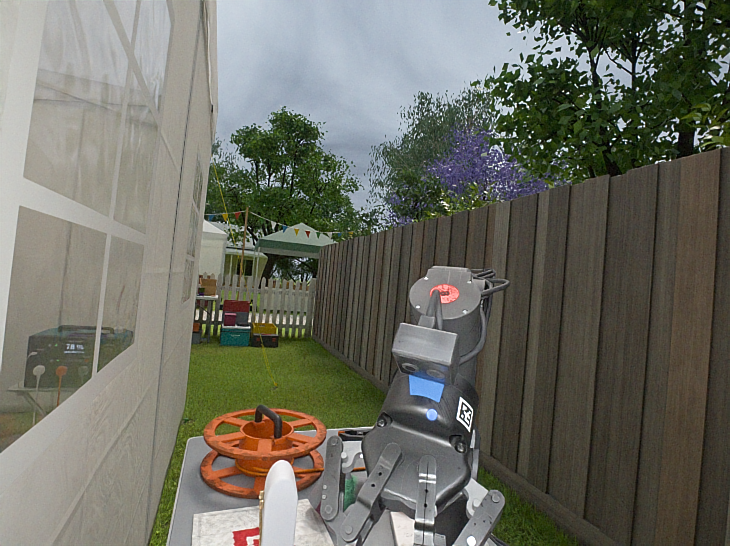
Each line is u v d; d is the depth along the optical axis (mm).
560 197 1916
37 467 380
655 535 1352
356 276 4763
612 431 1548
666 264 1428
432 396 276
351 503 611
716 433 1227
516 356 2095
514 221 2230
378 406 3310
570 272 1833
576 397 1721
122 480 795
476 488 253
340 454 276
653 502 1383
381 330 3852
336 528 242
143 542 1186
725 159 1277
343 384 3960
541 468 1861
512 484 2024
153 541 1450
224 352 4962
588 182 1770
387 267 3863
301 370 4460
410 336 252
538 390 1929
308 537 554
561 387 1817
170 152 1000
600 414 1618
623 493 1478
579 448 1680
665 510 1332
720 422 1221
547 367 1891
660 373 1411
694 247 1334
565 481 1727
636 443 1453
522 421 2023
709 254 1288
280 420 736
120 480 778
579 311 1752
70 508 487
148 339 956
